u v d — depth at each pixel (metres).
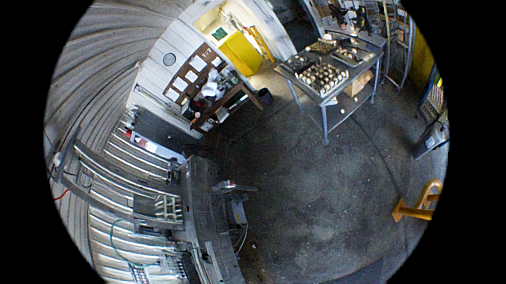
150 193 0.778
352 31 0.547
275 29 1.600
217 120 2.262
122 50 0.453
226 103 2.358
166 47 1.352
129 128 1.759
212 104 1.853
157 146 2.029
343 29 0.653
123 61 0.632
